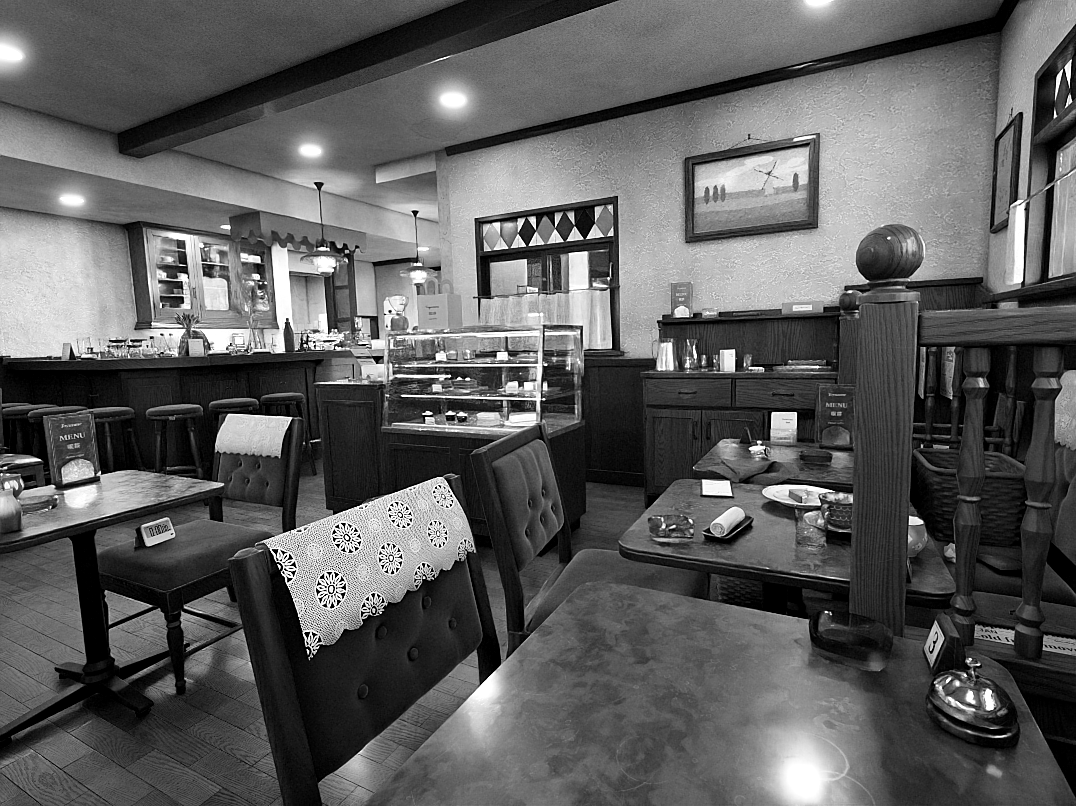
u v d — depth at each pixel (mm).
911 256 764
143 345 4270
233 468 2190
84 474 1869
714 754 573
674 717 630
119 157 3897
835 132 3149
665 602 902
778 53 3043
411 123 3855
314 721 757
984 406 1923
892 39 2933
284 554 768
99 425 4218
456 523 1056
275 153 4367
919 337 777
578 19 2660
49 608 2335
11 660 1945
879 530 819
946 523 1671
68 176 3784
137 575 1745
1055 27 2089
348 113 3656
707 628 818
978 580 1434
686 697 664
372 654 843
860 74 3064
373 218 6076
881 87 3026
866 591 837
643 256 3743
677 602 901
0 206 4493
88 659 1696
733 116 3387
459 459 2841
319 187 5188
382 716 838
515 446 1570
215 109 3359
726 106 3399
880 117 3043
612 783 540
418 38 2622
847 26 2794
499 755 581
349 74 2858
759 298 3434
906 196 3029
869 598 836
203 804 1304
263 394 4723
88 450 1884
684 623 835
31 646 2035
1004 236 2633
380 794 535
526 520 1478
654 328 3764
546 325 2644
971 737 576
